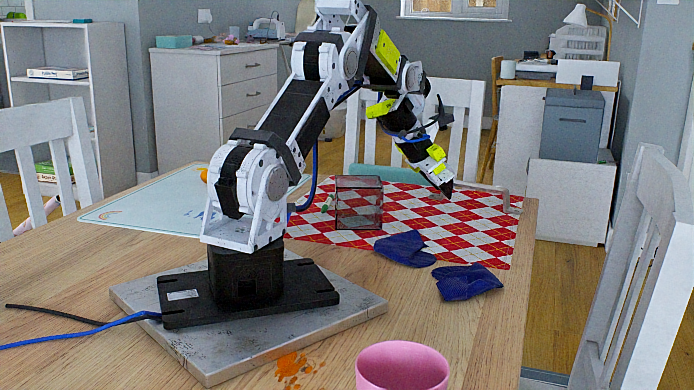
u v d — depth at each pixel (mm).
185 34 3857
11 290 796
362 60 872
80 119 1287
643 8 2694
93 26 3199
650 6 2592
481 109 1714
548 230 3034
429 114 1794
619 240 976
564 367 1982
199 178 1315
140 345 677
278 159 730
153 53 3498
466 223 1080
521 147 3415
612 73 3161
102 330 705
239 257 704
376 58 949
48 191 3582
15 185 3792
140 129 3610
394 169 1737
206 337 665
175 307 708
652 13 2597
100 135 3349
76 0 3505
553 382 1898
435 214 1123
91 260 895
